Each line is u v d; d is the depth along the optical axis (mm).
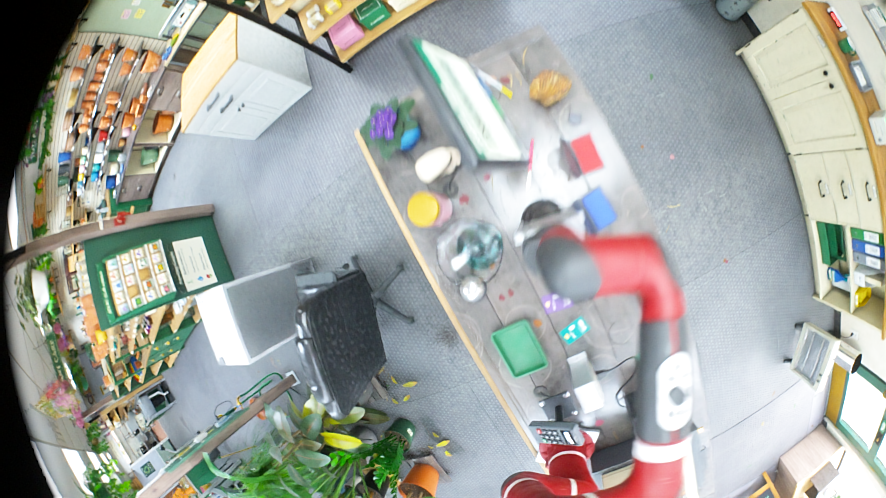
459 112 445
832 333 1454
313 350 923
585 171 779
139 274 1218
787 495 1517
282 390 2203
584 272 381
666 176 1543
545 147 795
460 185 859
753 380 1707
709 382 1778
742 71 1226
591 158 768
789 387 1649
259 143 1921
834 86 541
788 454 1726
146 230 1389
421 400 2182
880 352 778
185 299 1859
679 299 372
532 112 776
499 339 947
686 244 1612
